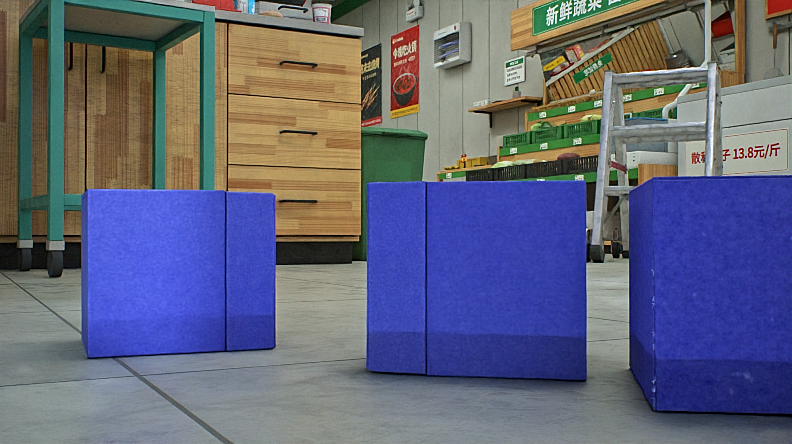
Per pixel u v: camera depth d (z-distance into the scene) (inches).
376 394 22.09
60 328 37.55
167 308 29.31
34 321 40.57
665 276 19.84
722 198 19.63
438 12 309.58
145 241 29.04
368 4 361.54
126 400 21.28
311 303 51.23
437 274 24.86
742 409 19.51
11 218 98.68
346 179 118.89
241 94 112.02
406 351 25.04
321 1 394.65
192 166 108.69
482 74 283.77
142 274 28.99
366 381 24.04
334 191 118.01
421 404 20.79
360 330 36.83
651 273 20.16
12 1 98.90
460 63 294.12
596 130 206.33
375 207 25.28
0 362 27.58
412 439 17.24
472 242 24.65
